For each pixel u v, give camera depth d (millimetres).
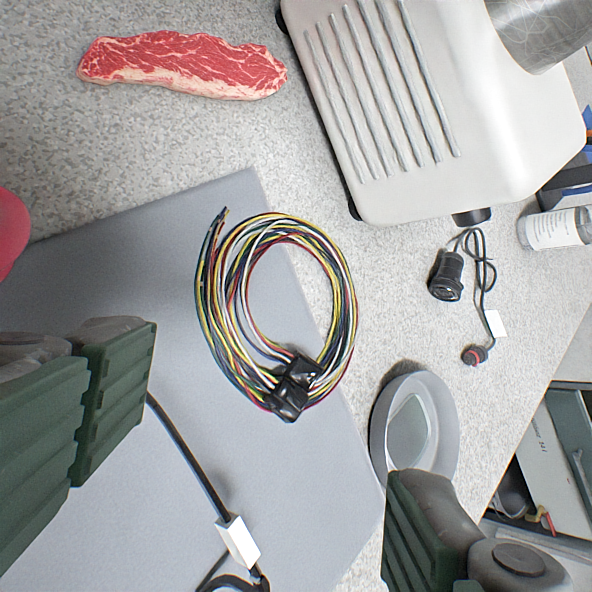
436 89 299
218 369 274
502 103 284
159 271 264
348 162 360
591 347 1229
